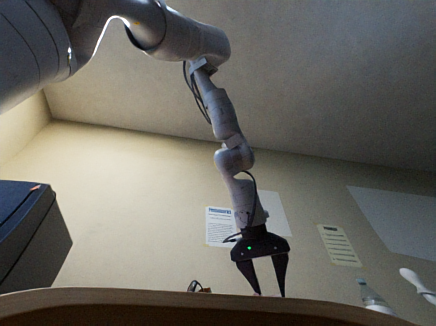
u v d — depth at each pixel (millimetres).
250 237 538
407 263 1618
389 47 1709
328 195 1966
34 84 183
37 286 942
